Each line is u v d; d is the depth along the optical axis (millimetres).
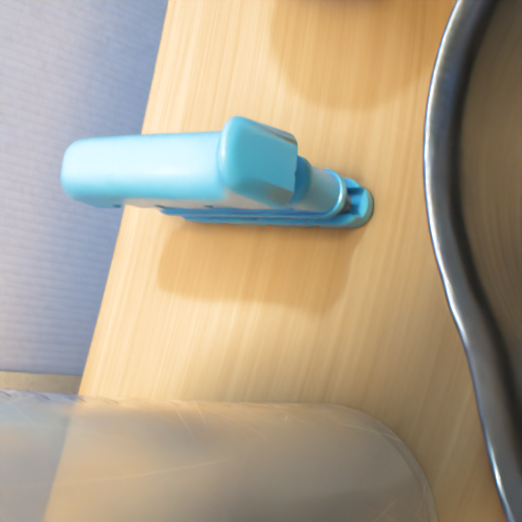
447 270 61
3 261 303
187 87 264
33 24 297
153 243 265
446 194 64
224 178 141
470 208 66
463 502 129
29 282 311
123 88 328
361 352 170
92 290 331
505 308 63
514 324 62
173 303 247
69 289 324
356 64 189
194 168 161
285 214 182
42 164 308
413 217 163
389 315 164
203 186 160
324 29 203
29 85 300
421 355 152
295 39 215
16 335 311
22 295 310
